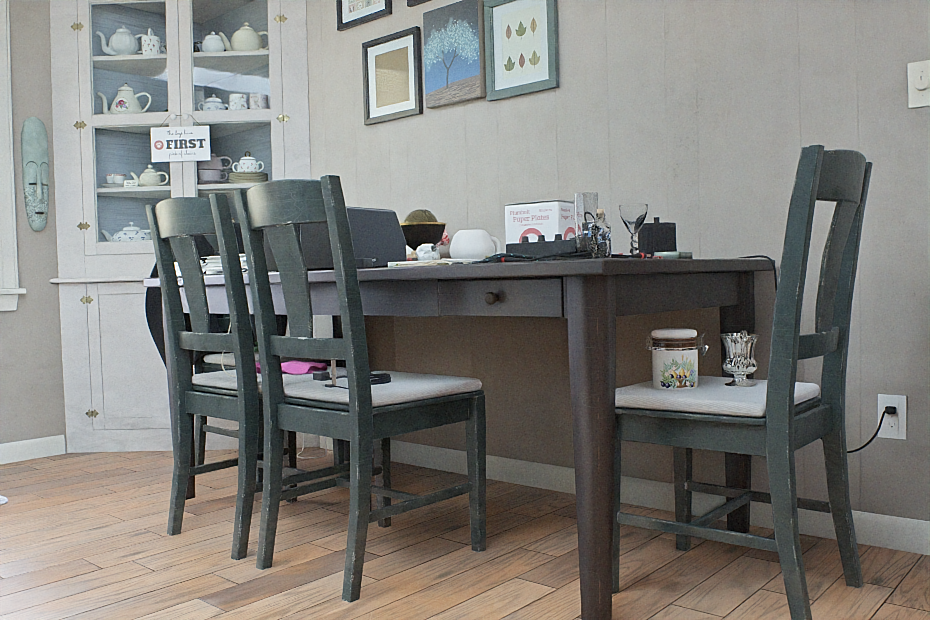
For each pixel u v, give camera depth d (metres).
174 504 2.410
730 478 2.277
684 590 1.888
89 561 2.182
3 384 3.450
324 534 2.391
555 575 2.013
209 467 2.502
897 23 2.046
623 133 2.589
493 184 2.946
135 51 3.700
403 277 1.951
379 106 3.303
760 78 2.290
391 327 3.333
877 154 2.097
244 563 2.152
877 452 2.134
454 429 3.132
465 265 1.821
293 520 2.540
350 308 1.866
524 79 2.816
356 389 1.884
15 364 3.487
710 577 1.964
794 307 1.586
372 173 3.362
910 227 2.055
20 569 2.121
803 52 2.207
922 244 2.038
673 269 1.806
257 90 3.843
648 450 2.587
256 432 2.219
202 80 4.038
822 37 2.171
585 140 2.683
